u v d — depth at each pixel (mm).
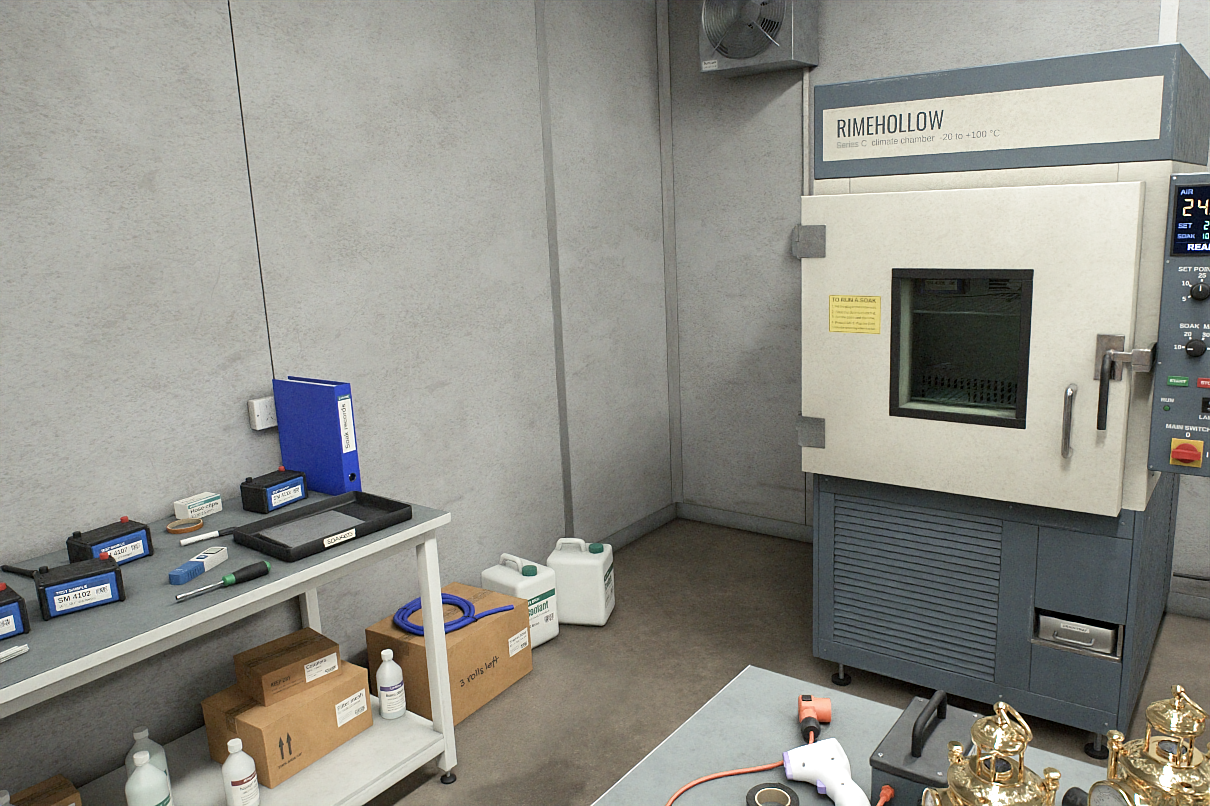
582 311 3790
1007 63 2222
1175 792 870
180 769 2328
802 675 2969
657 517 4390
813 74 3690
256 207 2555
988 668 2556
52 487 2185
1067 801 1092
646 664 3088
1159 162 2072
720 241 4097
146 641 1728
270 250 2603
